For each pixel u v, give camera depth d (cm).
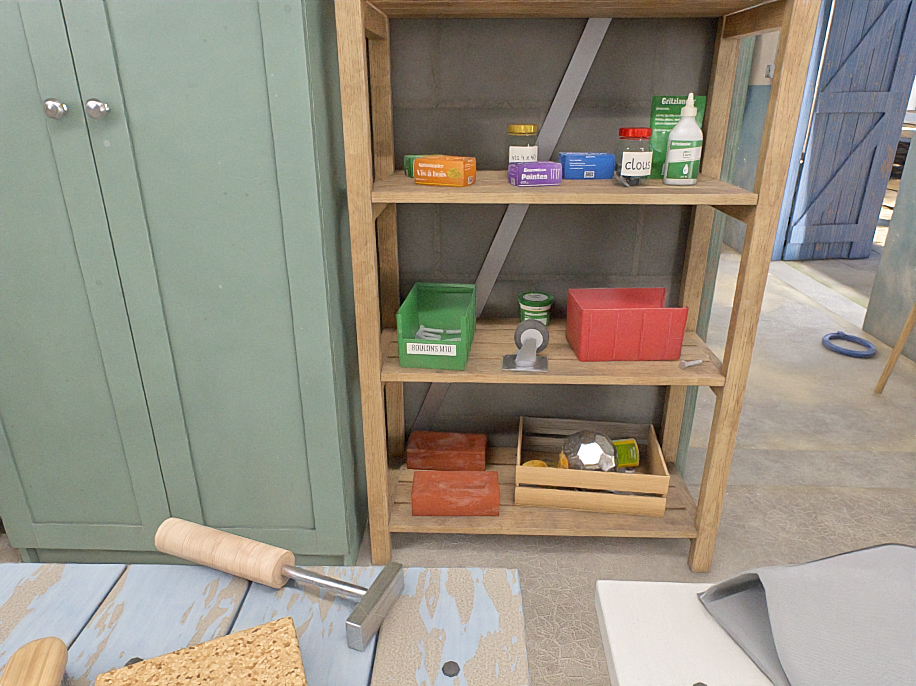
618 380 129.7
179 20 101.7
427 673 38.0
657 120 131.1
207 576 45.7
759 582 44.7
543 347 132.1
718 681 37.5
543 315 152.7
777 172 112.7
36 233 116.1
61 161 110.1
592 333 133.3
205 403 128.7
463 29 138.0
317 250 114.8
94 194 112.1
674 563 150.8
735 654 39.3
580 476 146.8
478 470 165.5
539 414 174.1
